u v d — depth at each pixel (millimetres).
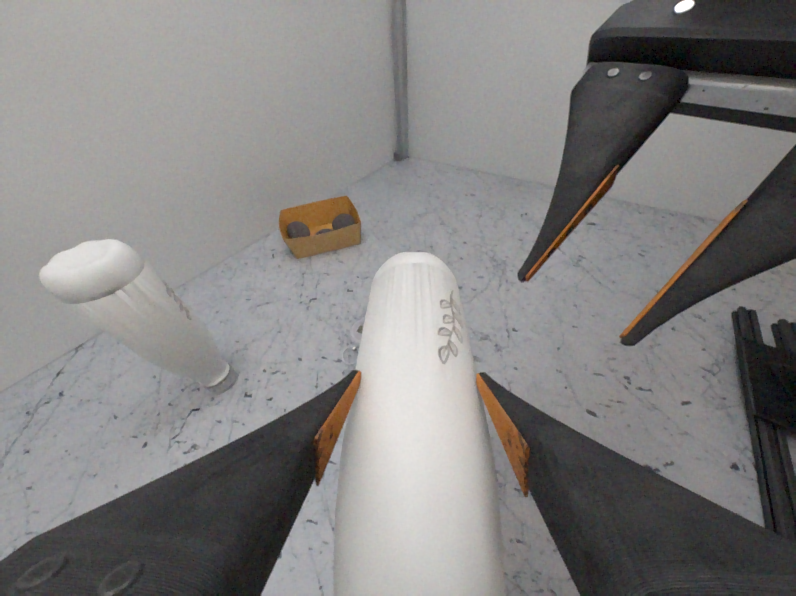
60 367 461
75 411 406
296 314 517
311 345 466
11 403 420
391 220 732
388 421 105
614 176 113
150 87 438
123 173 451
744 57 98
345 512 94
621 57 122
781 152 541
